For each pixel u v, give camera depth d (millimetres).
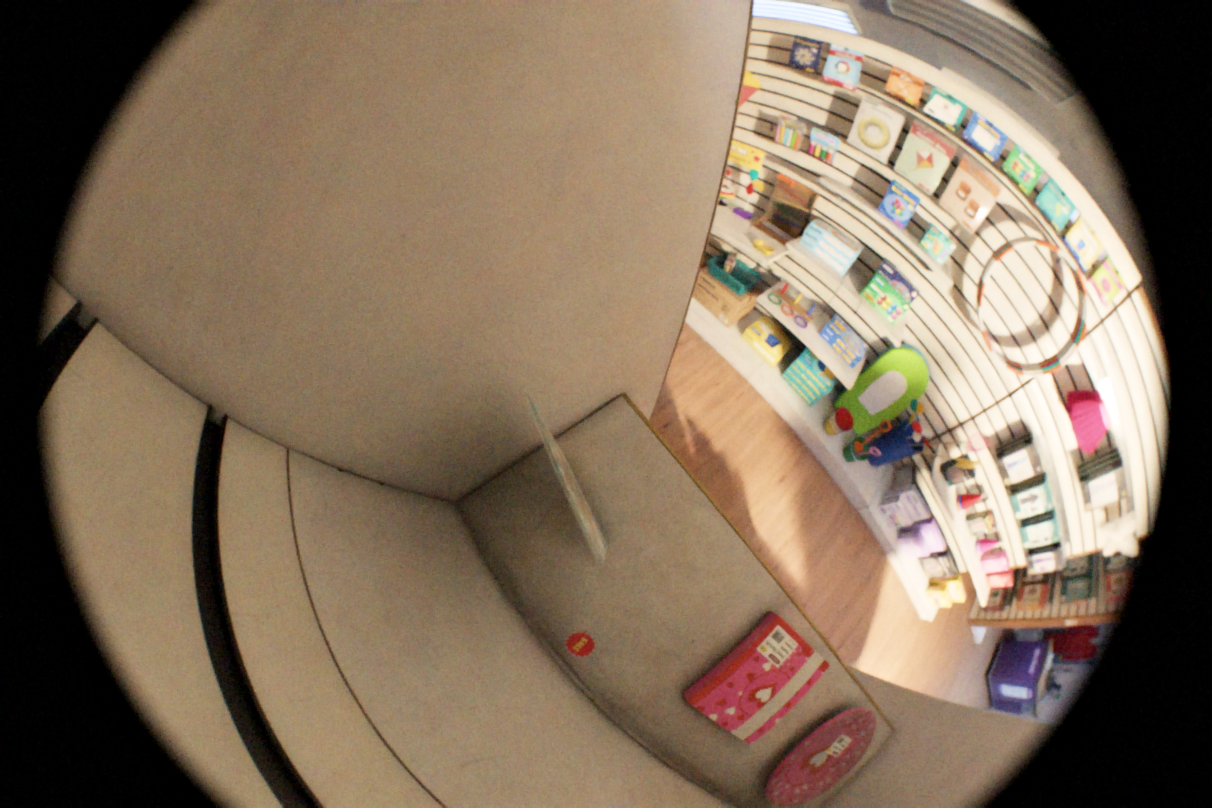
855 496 1230
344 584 90
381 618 97
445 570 205
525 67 57
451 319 144
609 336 271
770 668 182
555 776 62
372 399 140
